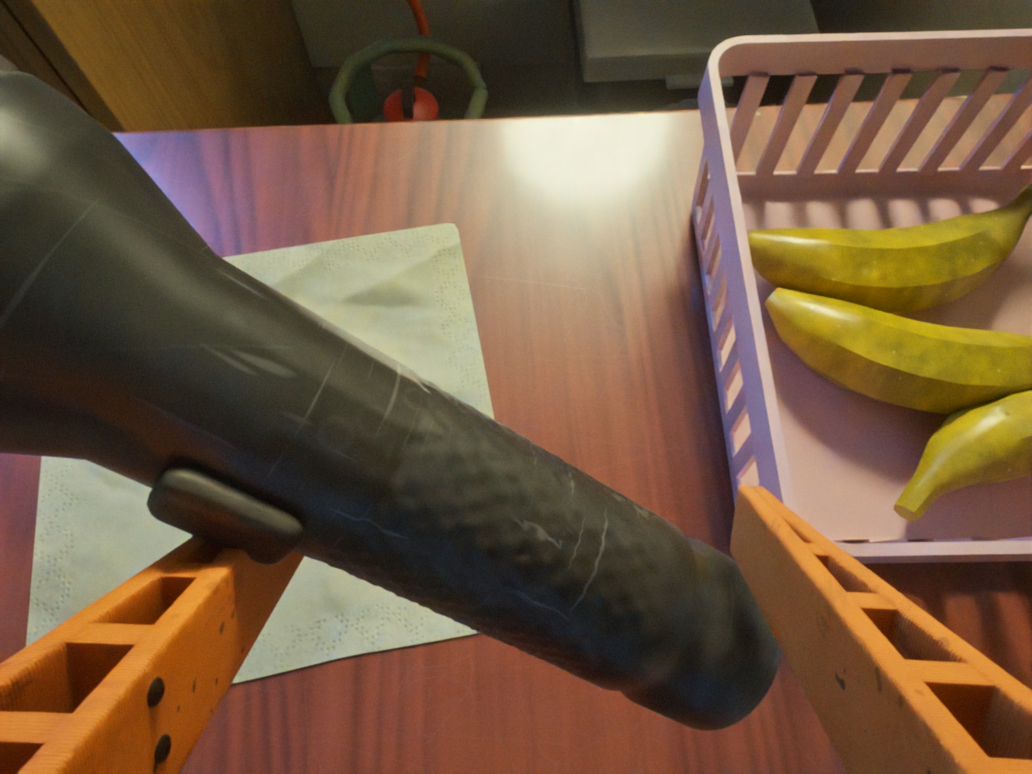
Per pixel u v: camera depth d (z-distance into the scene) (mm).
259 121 877
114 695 59
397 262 281
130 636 67
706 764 214
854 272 245
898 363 231
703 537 240
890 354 231
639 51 802
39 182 67
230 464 79
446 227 288
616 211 292
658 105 879
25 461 250
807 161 279
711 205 253
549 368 264
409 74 1200
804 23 819
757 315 194
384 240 285
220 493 78
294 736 216
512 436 101
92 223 70
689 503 245
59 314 68
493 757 214
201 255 82
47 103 73
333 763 213
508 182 298
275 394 79
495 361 265
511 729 217
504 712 219
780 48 236
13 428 72
